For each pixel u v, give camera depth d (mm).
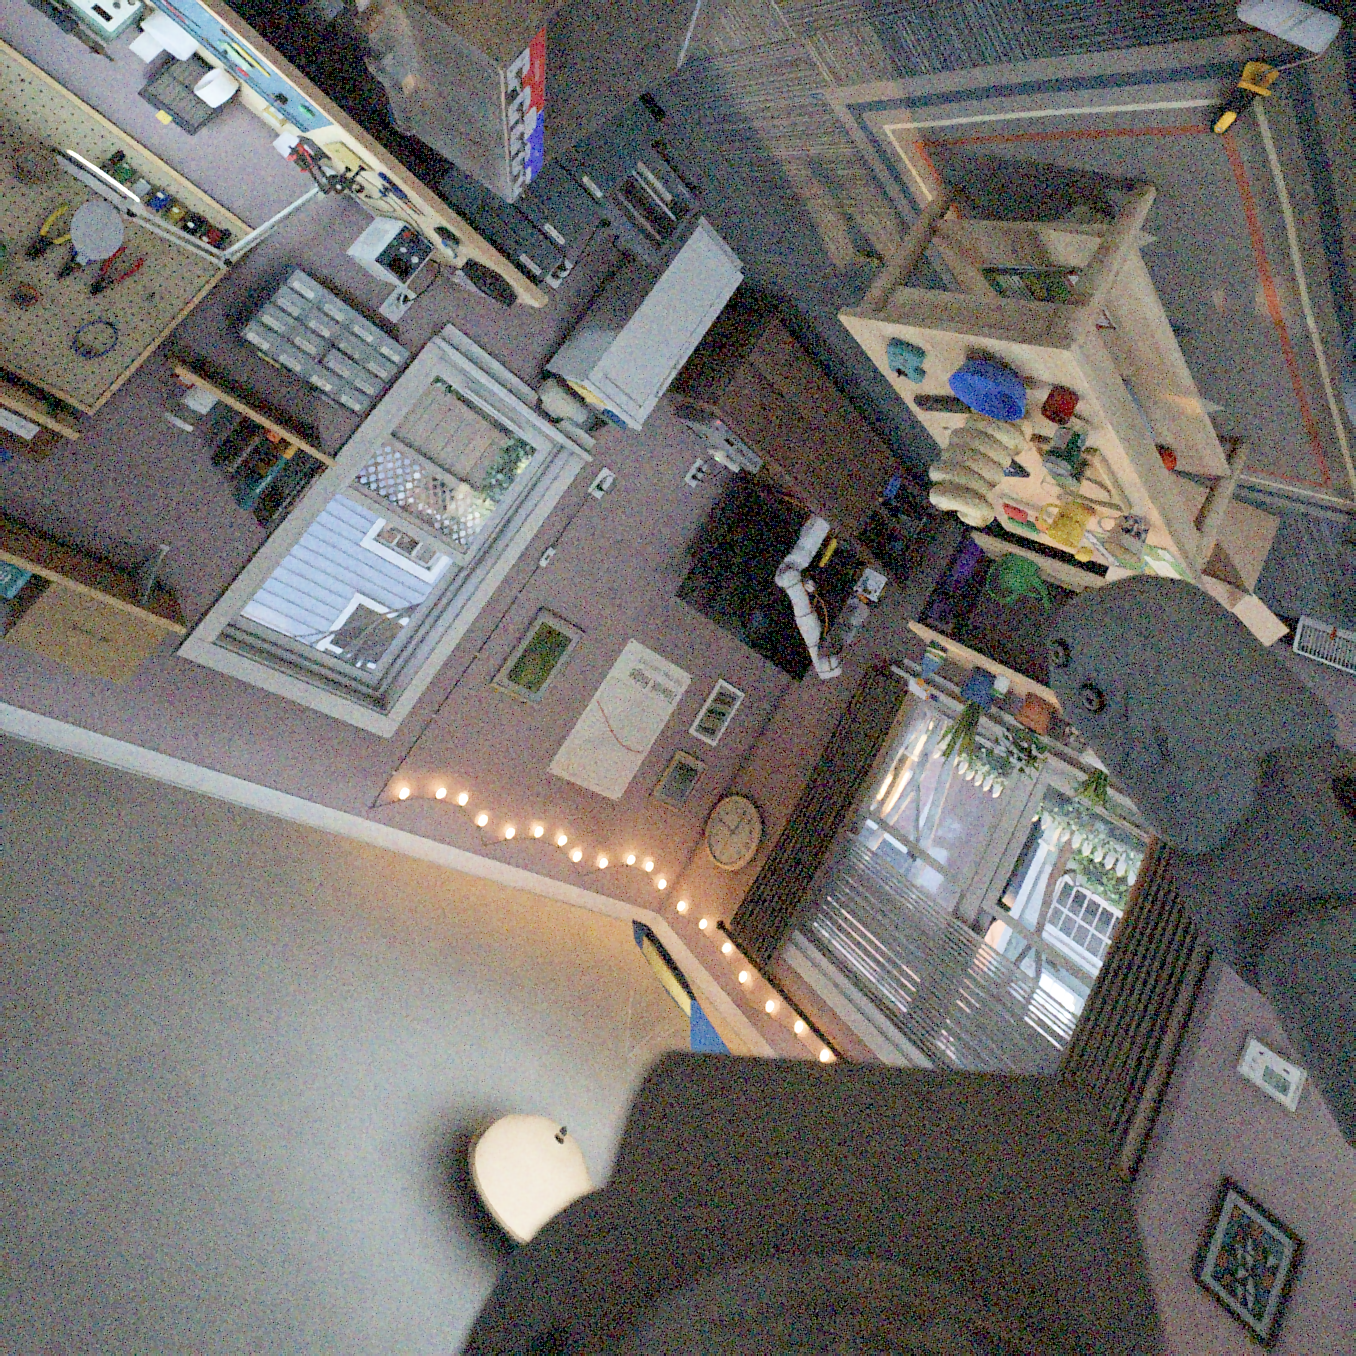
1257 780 88
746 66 2169
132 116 2203
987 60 1688
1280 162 1495
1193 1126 2487
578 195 2413
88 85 2136
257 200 2414
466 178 2198
